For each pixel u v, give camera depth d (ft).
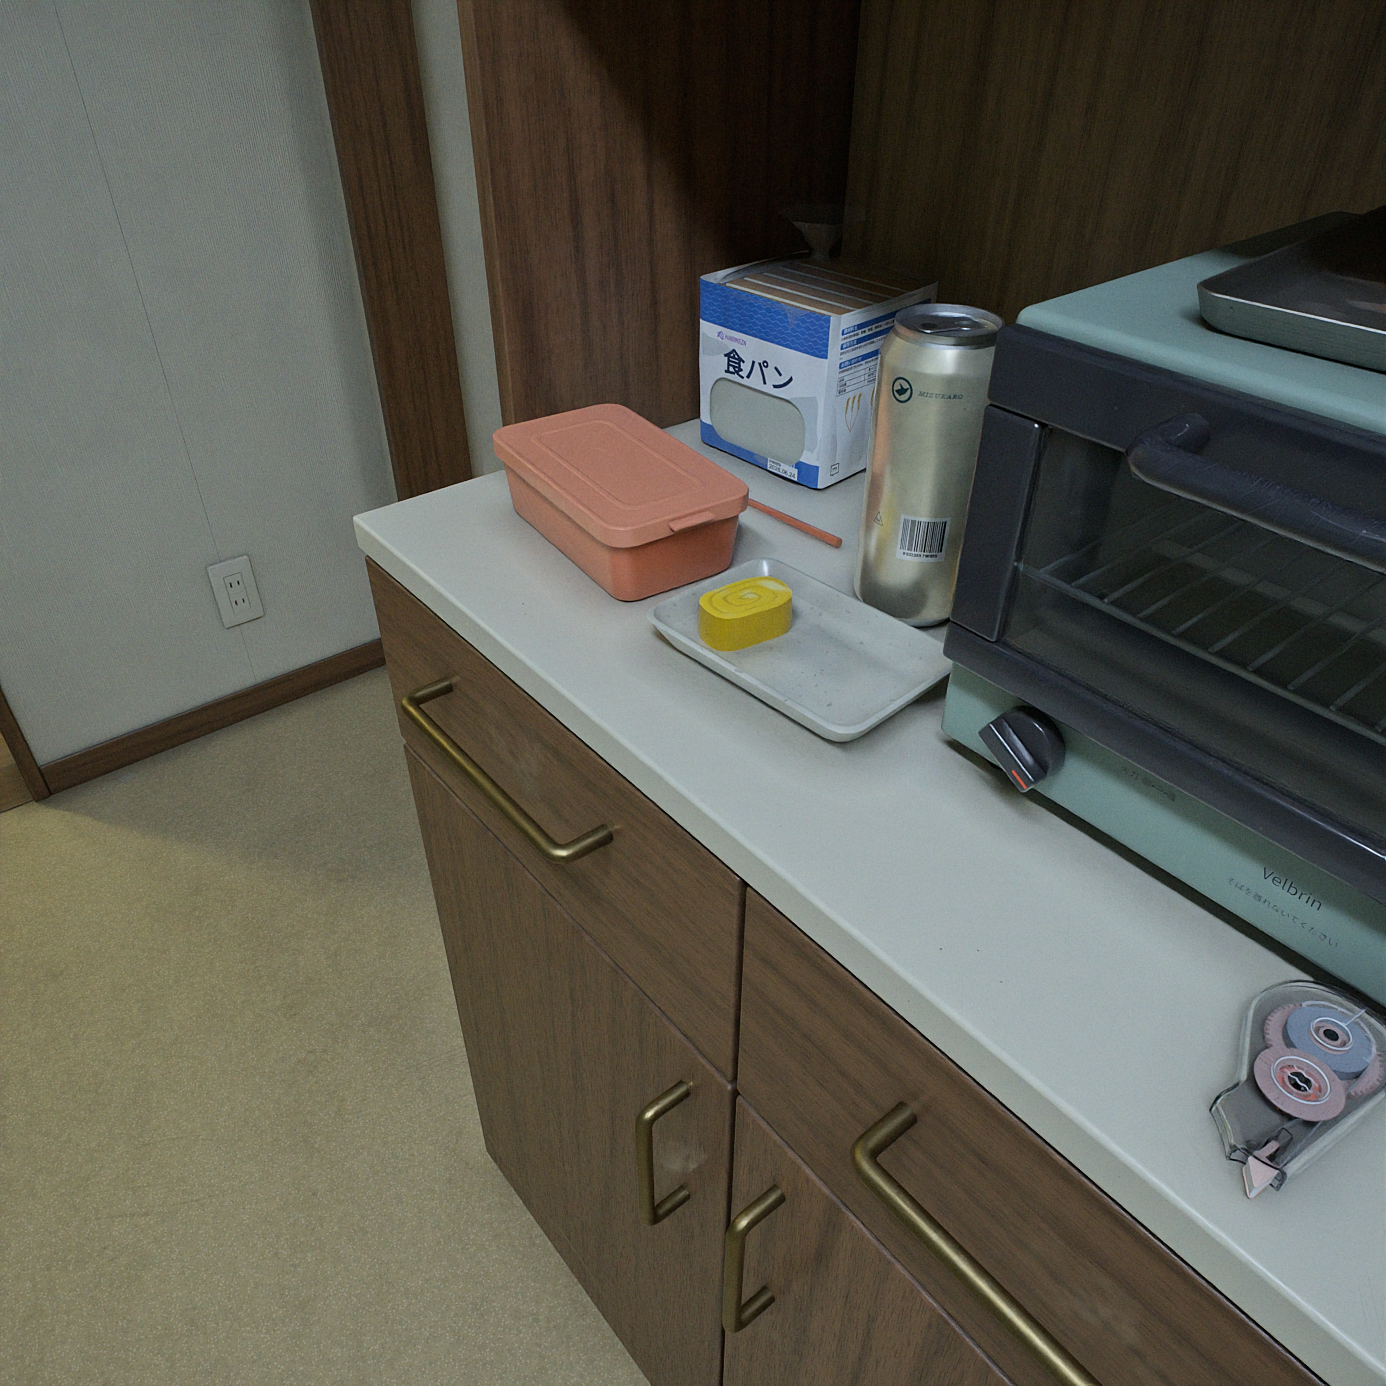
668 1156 2.361
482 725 2.247
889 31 2.501
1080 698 1.384
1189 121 2.066
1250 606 1.639
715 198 2.528
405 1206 4.006
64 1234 3.921
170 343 5.167
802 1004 1.618
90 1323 3.677
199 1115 4.304
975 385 1.710
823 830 1.577
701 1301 2.574
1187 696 1.454
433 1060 4.509
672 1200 2.335
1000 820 1.594
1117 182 2.219
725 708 1.814
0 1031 4.622
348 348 5.734
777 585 1.964
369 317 5.480
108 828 5.630
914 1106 1.478
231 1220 3.963
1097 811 1.493
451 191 5.688
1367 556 0.927
